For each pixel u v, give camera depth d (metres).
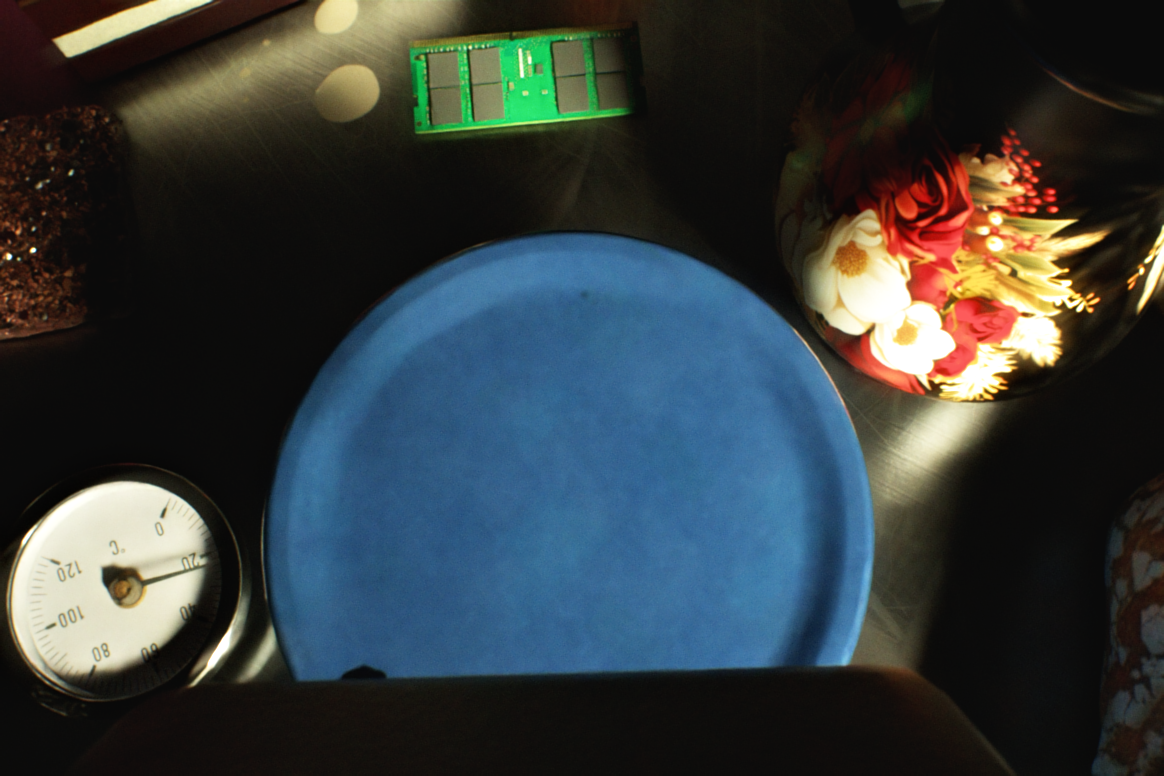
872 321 0.244
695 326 0.204
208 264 0.308
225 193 0.313
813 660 0.187
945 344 0.239
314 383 0.199
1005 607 0.285
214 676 0.282
